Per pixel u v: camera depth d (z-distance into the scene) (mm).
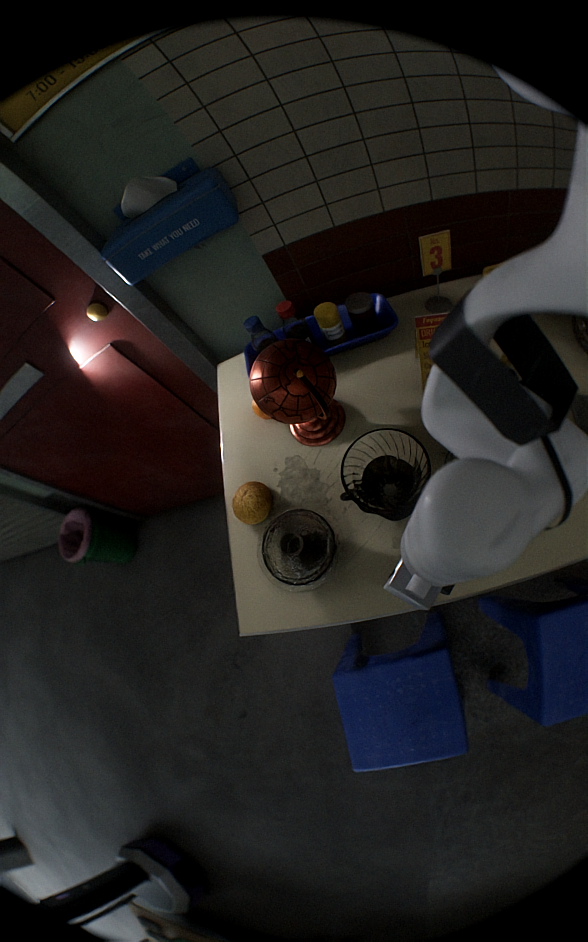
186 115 231
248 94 211
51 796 1379
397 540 436
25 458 920
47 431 817
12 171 196
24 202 252
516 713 730
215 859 883
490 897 362
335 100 223
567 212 63
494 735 734
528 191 313
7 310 426
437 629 734
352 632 1069
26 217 277
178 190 309
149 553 1570
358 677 617
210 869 862
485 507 152
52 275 404
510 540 143
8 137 149
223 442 623
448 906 419
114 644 1500
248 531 540
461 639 906
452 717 505
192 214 322
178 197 296
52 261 379
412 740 522
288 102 228
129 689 1376
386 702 576
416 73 154
